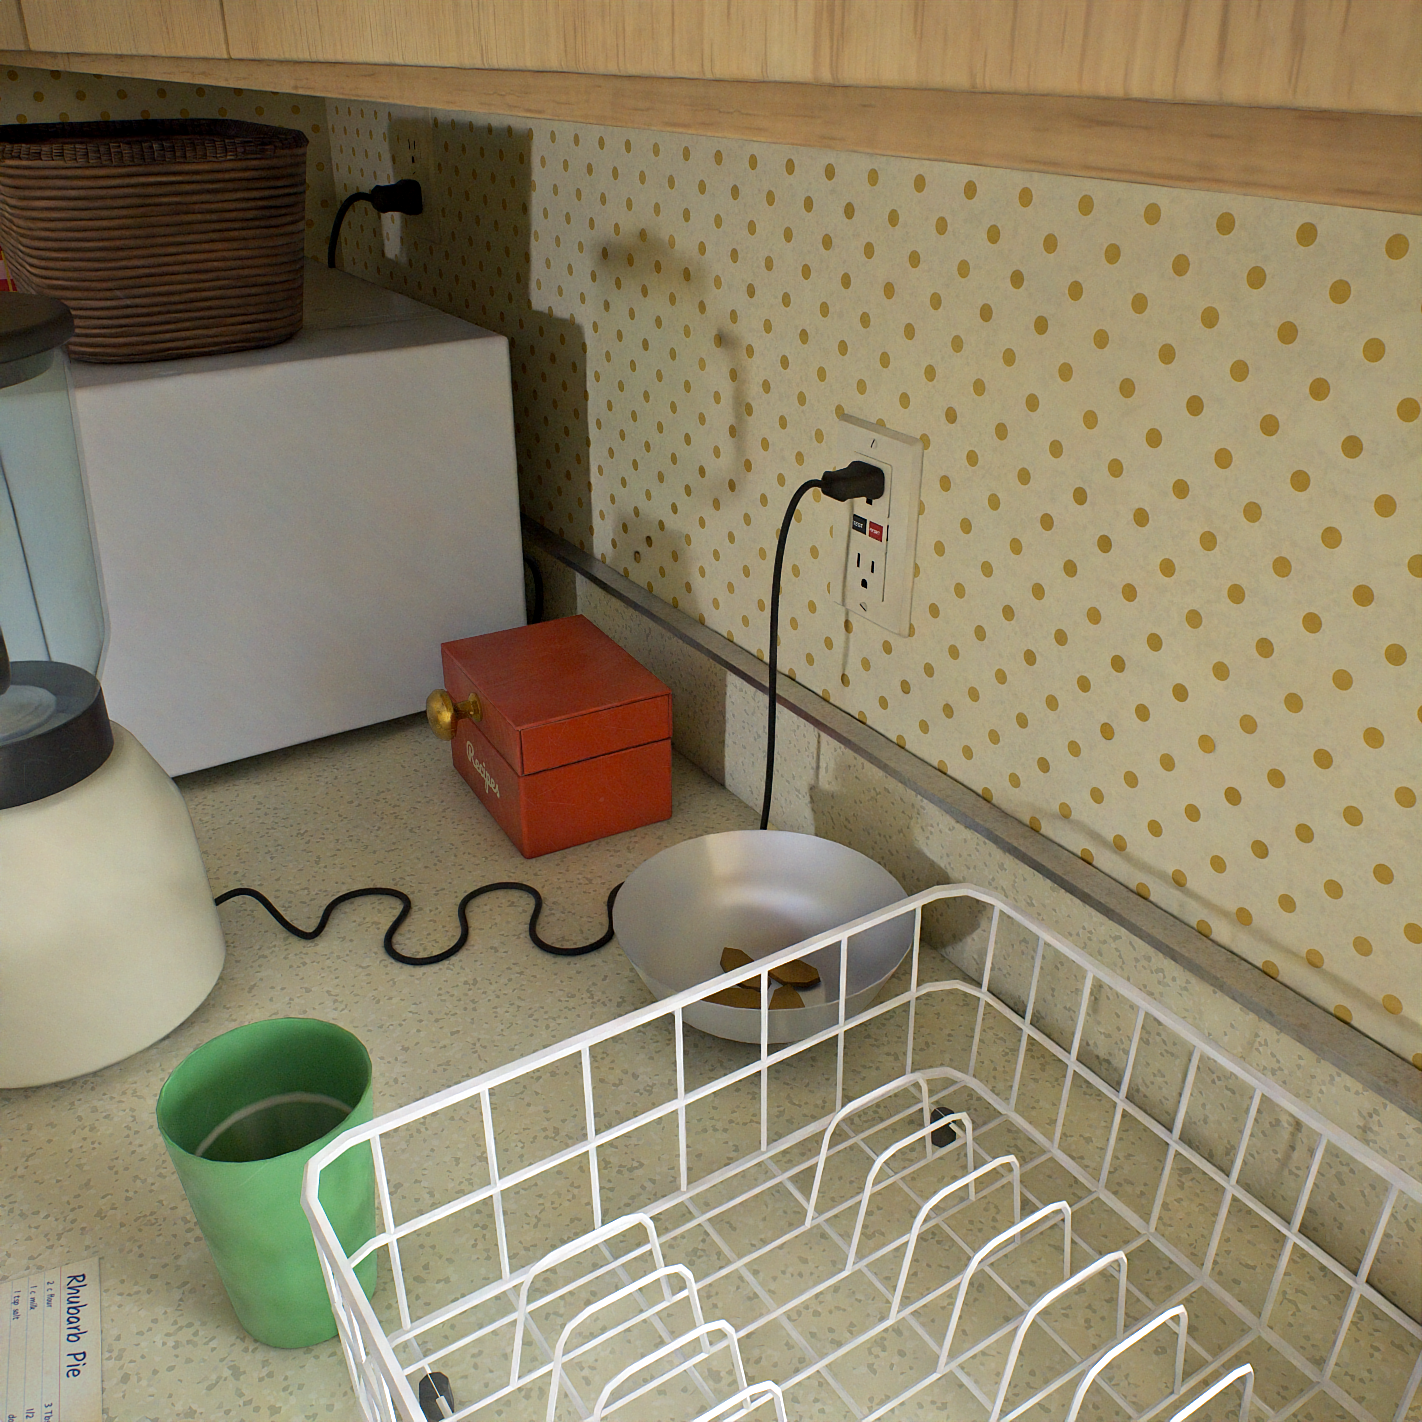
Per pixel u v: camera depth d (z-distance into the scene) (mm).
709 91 255
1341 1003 556
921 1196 599
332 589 920
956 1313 490
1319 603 518
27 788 616
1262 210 497
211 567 867
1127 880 644
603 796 852
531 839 837
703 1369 521
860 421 726
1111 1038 653
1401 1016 532
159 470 825
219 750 920
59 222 782
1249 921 587
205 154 796
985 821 697
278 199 838
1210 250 520
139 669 867
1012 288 612
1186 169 172
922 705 746
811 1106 650
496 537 975
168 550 847
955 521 685
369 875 828
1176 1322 540
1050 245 587
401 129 1155
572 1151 531
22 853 611
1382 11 128
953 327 651
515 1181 519
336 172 1335
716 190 790
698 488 893
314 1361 524
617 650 897
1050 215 582
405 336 917
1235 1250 572
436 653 985
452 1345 511
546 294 1011
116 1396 509
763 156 744
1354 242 470
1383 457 481
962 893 604
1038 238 591
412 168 1156
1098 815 650
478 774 895
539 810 831
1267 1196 591
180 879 677
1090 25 156
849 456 738
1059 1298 551
